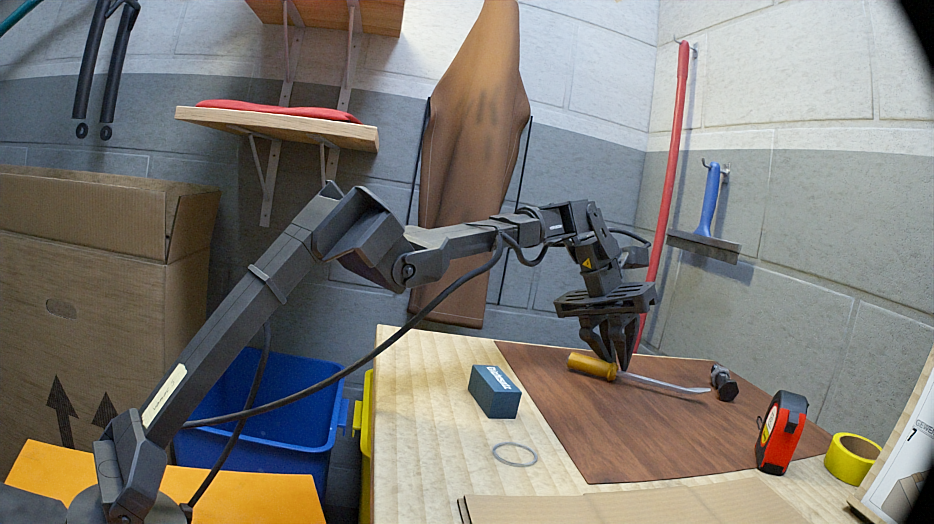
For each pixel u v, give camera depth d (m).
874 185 0.450
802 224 0.612
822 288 0.554
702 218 0.844
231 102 0.720
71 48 0.934
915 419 0.258
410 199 1.123
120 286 0.767
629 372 0.666
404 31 1.060
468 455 0.388
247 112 0.690
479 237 0.471
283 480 0.564
